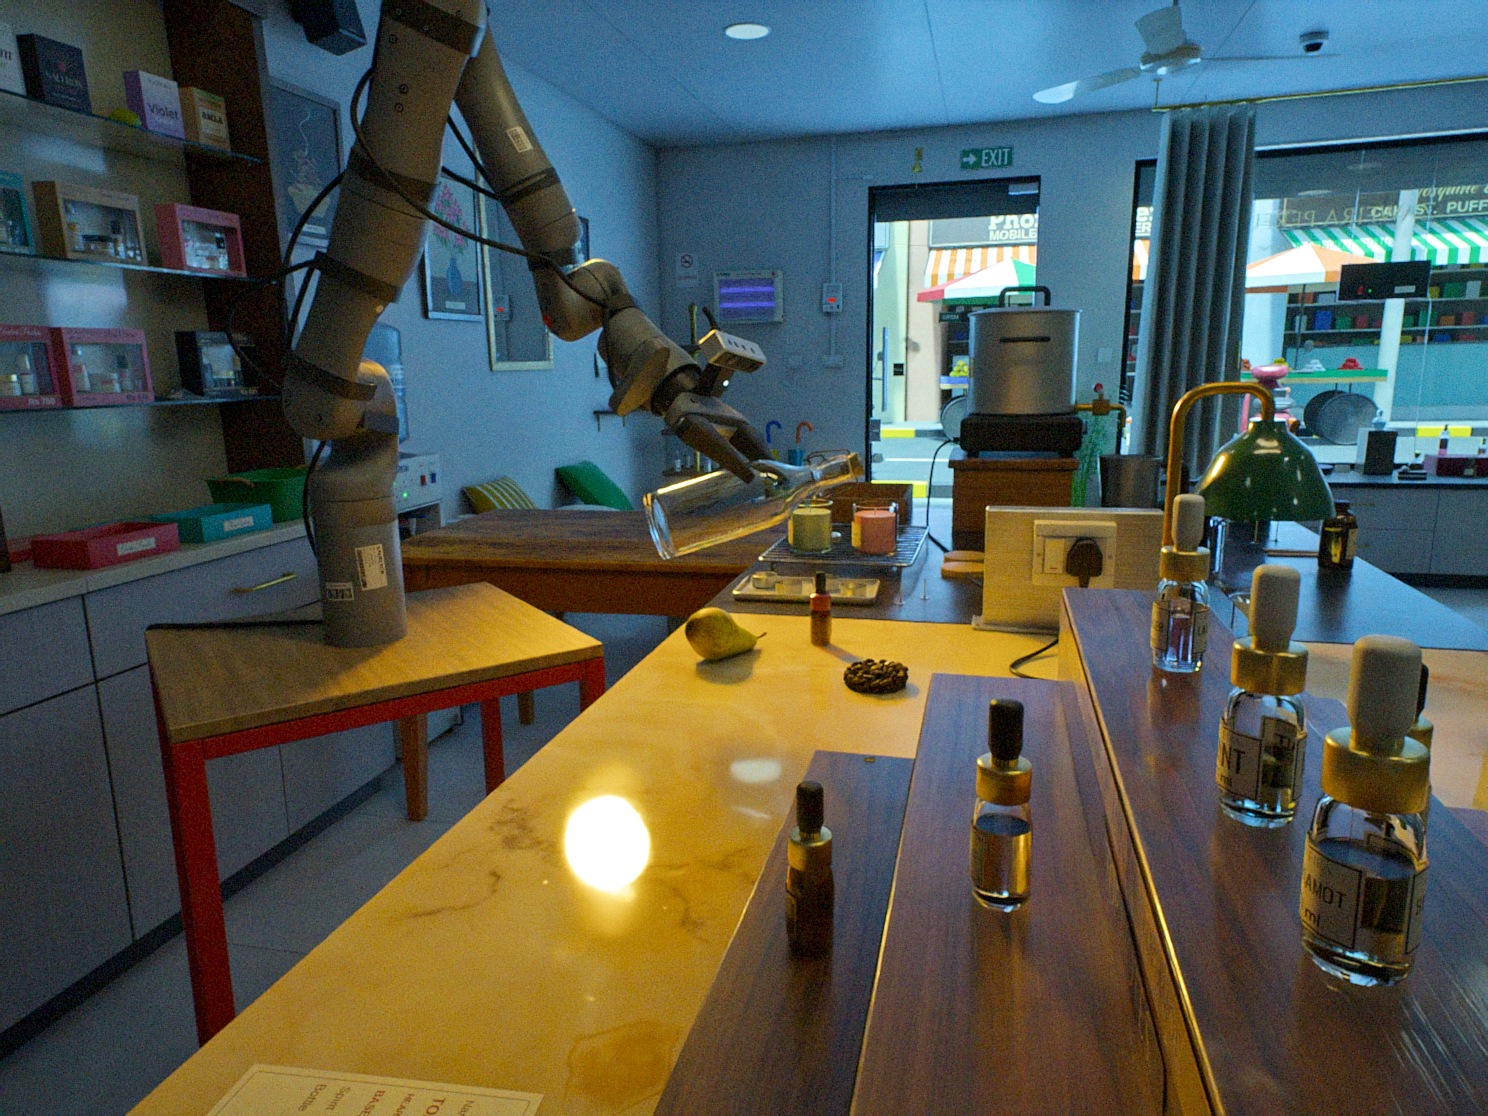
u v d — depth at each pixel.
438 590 1.404
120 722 1.971
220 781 2.229
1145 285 5.057
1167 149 4.819
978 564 1.518
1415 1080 0.228
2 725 1.744
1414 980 0.263
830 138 5.885
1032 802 0.518
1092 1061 0.331
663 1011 0.510
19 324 2.202
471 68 1.029
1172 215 4.976
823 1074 0.423
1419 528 5.051
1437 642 1.122
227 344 2.553
